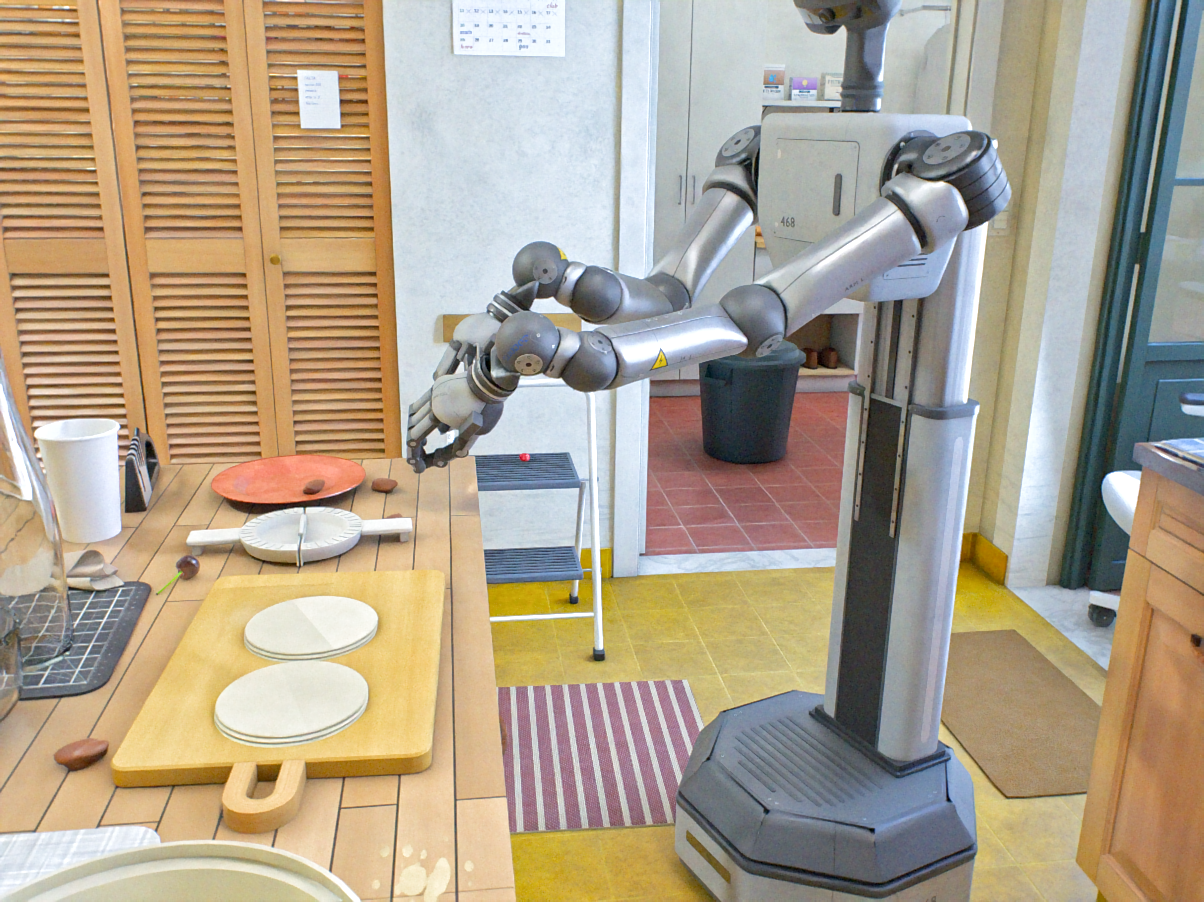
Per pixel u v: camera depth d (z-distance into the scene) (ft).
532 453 10.066
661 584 10.993
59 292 9.777
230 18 9.296
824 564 11.545
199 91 9.462
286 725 2.803
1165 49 9.529
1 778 2.692
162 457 10.325
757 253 17.776
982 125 10.279
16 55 9.154
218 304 9.987
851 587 6.548
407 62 9.443
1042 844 7.118
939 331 5.712
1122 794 6.013
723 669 9.317
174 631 3.464
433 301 10.085
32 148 9.418
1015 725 8.473
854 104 5.352
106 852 2.422
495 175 9.829
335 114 9.639
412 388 10.299
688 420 16.953
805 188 5.464
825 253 4.734
